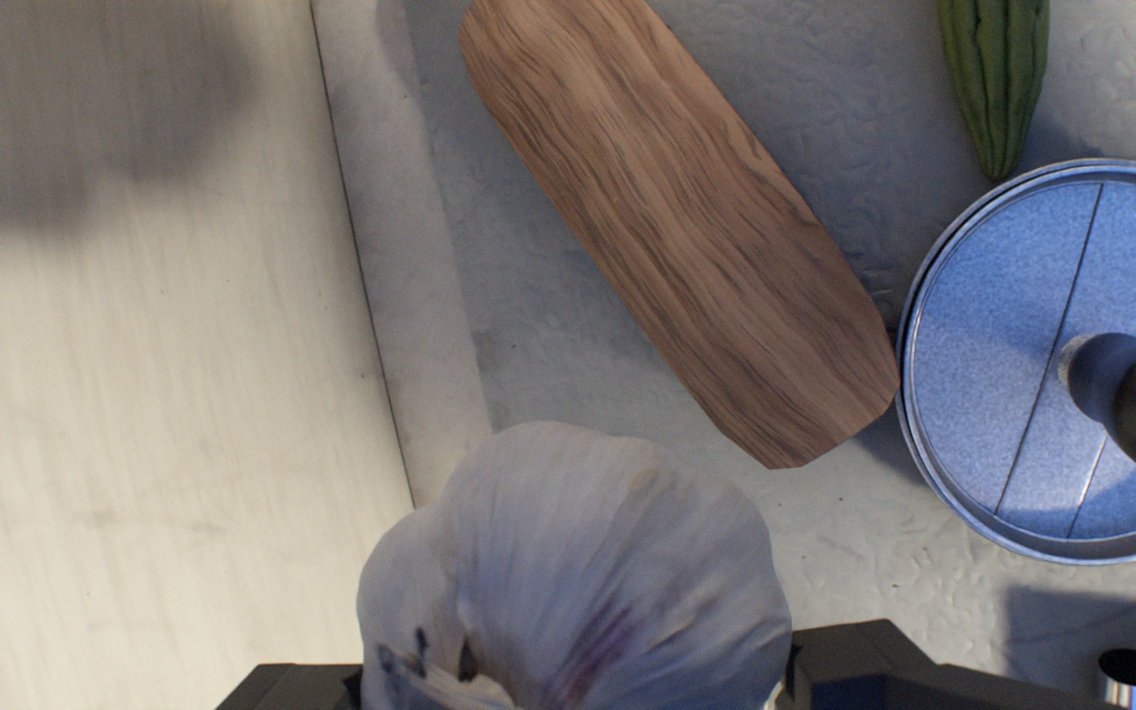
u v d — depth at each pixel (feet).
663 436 0.936
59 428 0.630
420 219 1.027
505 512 0.238
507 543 0.233
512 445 0.262
